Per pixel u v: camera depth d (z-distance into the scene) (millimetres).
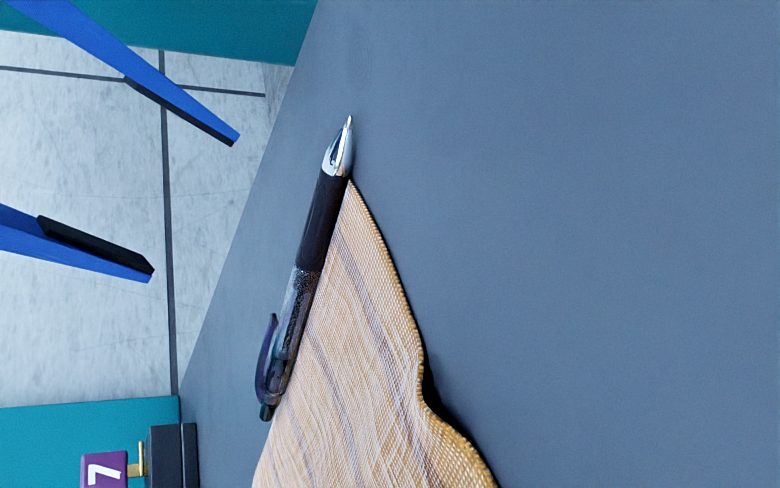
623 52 104
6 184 682
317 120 246
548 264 120
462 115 149
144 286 681
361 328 199
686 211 92
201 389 488
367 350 195
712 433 88
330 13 234
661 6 97
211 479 442
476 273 142
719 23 88
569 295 114
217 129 184
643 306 99
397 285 175
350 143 204
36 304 634
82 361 623
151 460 482
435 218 159
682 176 93
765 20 82
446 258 154
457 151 150
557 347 117
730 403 85
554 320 118
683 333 92
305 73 261
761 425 81
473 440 142
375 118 195
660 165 96
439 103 159
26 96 741
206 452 462
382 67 191
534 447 122
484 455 138
